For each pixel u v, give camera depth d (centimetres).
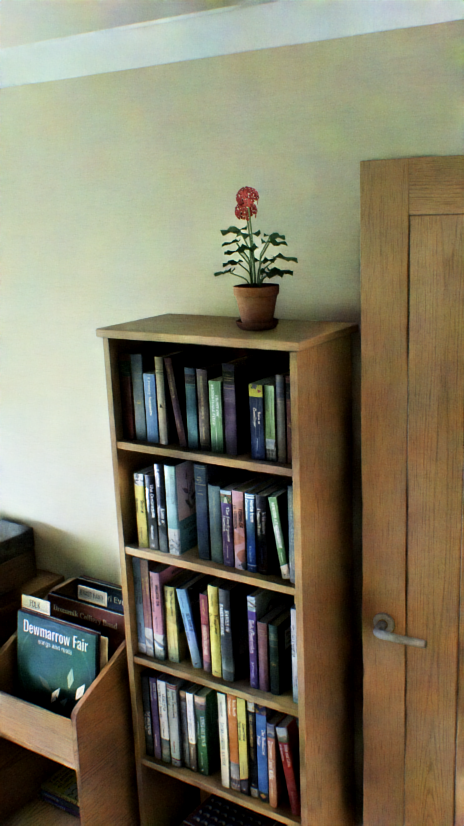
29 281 259.6
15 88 245.3
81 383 257.1
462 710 191.8
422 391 179.6
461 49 175.7
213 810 241.2
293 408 183.2
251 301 193.1
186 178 219.9
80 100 233.2
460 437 177.5
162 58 214.4
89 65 226.9
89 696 228.2
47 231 250.9
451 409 177.2
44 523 280.8
